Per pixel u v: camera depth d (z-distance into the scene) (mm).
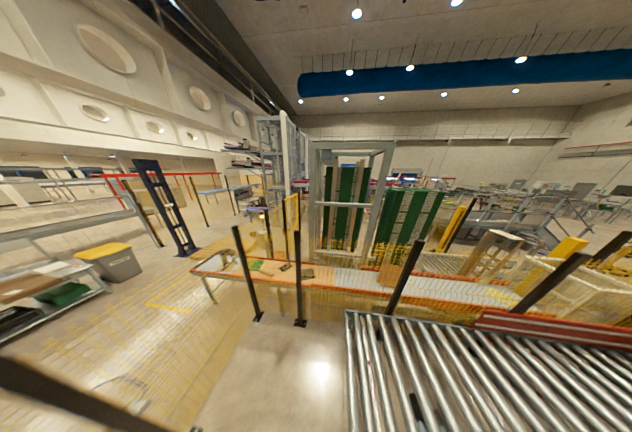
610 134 9475
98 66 2619
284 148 3931
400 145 13592
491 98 10002
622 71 5598
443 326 1524
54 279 1910
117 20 2678
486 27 5133
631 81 7936
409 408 972
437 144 13130
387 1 4400
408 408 972
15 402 472
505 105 10995
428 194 1868
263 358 1649
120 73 2882
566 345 1380
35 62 1960
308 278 1904
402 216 2053
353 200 2057
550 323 1309
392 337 1880
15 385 449
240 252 1525
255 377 1497
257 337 1853
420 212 1989
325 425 1223
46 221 5564
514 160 12811
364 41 5773
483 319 1412
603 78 5907
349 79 6746
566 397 1043
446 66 6078
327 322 2051
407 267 1297
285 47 6122
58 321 2002
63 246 3863
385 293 1545
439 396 1028
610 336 1273
